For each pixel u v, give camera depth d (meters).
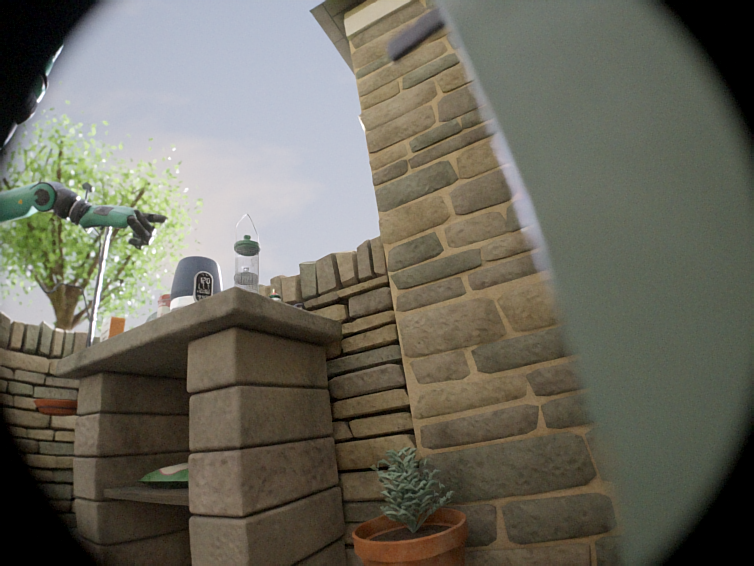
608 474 0.091
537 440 0.837
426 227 1.160
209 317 0.789
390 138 1.339
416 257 1.143
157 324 0.877
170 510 1.130
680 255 0.091
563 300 0.109
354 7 1.756
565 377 0.852
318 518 0.864
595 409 0.097
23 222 5.676
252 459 0.748
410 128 1.311
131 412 1.138
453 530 0.633
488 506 0.839
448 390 0.978
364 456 1.023
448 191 1.168
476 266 1.043
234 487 0.699
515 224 1.021
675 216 0.094
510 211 1.042
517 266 0.990
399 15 1.562
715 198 0.088
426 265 1.116
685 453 0.080
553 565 0.732
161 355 1.013
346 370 1.150
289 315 0.923
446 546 0.610
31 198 0.681
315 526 0.844
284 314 0.905
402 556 0.594
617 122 0.109
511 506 0.817
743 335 0.077
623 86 0.110
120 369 1.115
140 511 1.035
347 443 1.063
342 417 1.107
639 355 0.093
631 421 0.090
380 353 1.111
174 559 1.071
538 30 0.135
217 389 0.822
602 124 0.112
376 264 1.215
